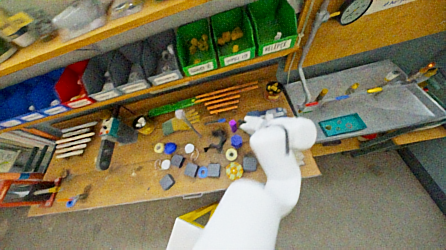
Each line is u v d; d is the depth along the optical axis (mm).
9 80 665
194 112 845
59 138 1130
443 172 979
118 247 1436
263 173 625
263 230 153
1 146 1198
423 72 620
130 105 913
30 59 389
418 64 960
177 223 616
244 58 490
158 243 1370
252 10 519
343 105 805
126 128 842
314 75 922
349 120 759
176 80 538
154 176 739
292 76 903
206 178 673
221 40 541
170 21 534
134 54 612
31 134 1052
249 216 158
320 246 1101
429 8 577
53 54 386
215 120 788
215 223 161
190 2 322
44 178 911
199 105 880
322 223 1159
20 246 1689
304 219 1197
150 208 1536
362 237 1069
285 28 498
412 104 725
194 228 593
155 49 604
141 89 559
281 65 806
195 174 672
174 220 1428
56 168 925
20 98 639
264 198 179
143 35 566
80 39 362
